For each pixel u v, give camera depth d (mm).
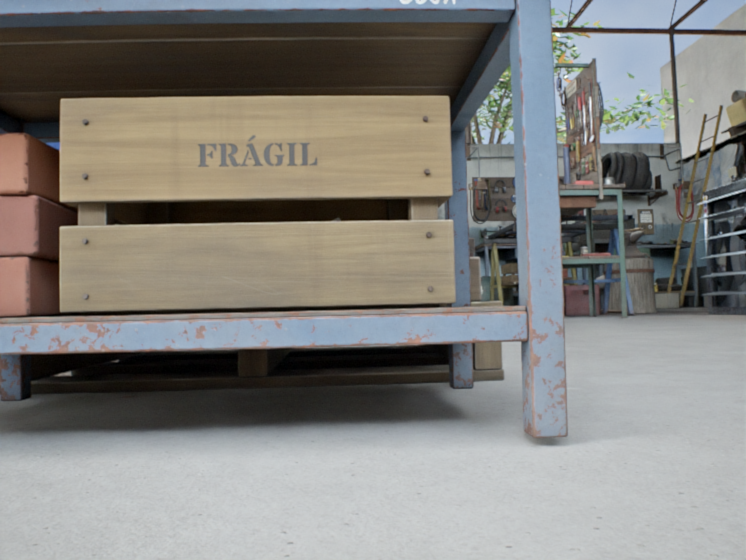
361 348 1514
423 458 482
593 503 362
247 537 322
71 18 512
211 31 614
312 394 857
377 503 374
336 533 325
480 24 614
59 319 495
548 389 506
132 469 466
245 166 567
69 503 383
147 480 435
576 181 4172
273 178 568
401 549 301
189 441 564
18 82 730
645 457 464
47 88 754
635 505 355
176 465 476
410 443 536
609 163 8561
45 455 516
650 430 559
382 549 302
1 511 368
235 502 382
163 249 559
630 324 3019
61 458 504
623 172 8125
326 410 720
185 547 309
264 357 932
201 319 500
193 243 561
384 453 502
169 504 380
